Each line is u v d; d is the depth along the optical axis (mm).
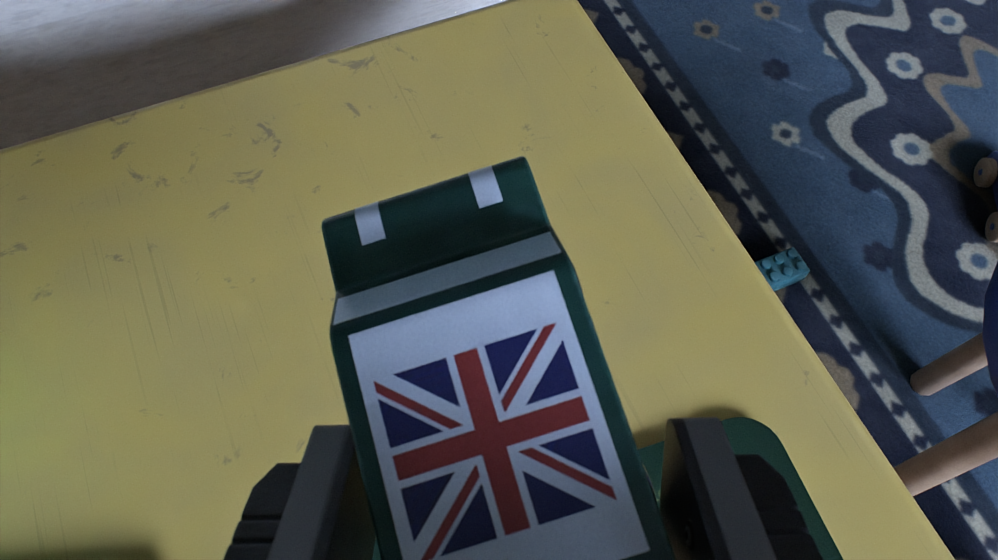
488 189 125
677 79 983
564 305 106
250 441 233
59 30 356
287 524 96
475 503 99
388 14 426
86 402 238
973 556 718
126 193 274
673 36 1018
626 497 98
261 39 405
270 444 233
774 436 233
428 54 307
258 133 287
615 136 289
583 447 100
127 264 260
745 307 257
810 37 1023
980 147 941
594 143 288
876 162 928
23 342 246
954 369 727
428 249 122
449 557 97
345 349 107
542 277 107
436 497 100
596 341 104
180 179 277
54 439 232
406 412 103
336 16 413
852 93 979
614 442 100
